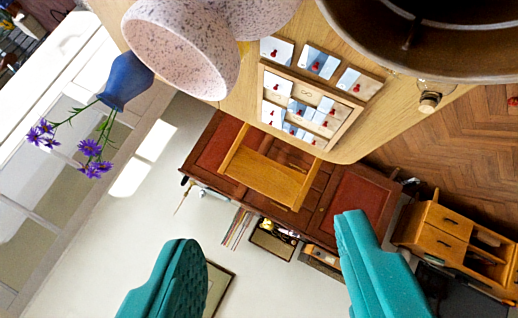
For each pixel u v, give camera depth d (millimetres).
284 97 632
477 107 1401
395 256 80
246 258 2449
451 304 2207
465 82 185
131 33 269
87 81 2233
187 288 102
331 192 2194
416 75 198
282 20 294
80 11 2484
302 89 570
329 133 684
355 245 88
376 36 202
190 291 105
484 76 177
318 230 2111
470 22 192
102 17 718
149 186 2583
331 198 2182
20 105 2219
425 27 204
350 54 433
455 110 1488
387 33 203
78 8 2492
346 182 2223
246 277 2408
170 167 2640
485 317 2197
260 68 561
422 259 2435
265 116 750
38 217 1921
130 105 2177
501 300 2447
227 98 799
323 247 2097
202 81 319
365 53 202
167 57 312
